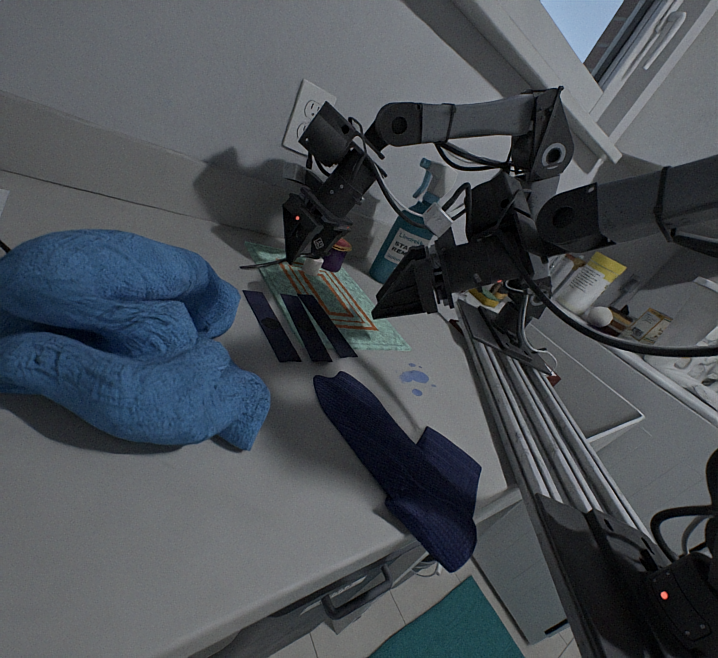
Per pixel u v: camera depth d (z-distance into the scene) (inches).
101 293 10.73
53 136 19.47
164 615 8.00
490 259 17.38
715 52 38.44
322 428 14.68
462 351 27.79
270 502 11.15
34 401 10.46
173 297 14.11
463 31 27.08
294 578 9.72
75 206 19.80
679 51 39.87
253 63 22.16
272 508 11.02
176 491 10.17
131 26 18.80
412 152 31.61
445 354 25.93
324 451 13.75
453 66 28.41
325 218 22.10
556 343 47.67
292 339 18.86
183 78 21.04
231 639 18.68
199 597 8.51
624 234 14.16
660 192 12.58
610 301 81.98
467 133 21.23
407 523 12.25
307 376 16.96
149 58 19.85
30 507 8.49
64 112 19.50
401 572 32.99
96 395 9.18
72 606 7.50
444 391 21.57
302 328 19.68
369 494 13.06
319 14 22.21
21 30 17.22
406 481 13.94
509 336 30.19
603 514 15.42
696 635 11.00
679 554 37.27
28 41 17.53
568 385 44.87
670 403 38.47
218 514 10.18
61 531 8.38
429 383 21.54
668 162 40.72
